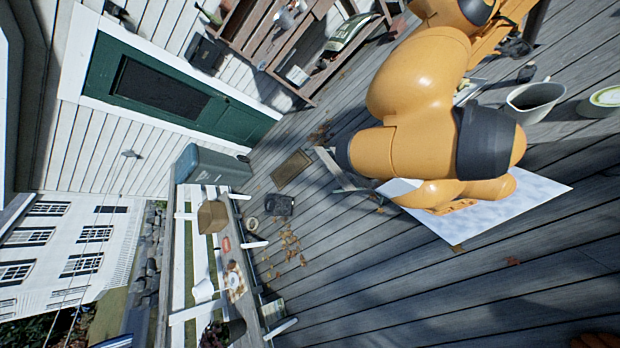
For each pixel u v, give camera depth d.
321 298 1.599
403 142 0.212
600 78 0.524
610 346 0.669
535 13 0.528
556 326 0.829
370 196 1.586
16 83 1.582
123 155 2.409
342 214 1.715
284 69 2.382
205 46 1.822
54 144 2.148
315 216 1.919
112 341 1.146
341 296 1.492
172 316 1.472
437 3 0.325
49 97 1.795
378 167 0.246
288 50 1.779
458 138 0.177
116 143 2.391
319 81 2.208
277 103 2.753
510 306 0.929
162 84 2.070
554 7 0.637
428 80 0.185
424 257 1.217
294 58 2.313
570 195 0.913
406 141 0.210
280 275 1.995
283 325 1.574
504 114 0.172
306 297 1.697
